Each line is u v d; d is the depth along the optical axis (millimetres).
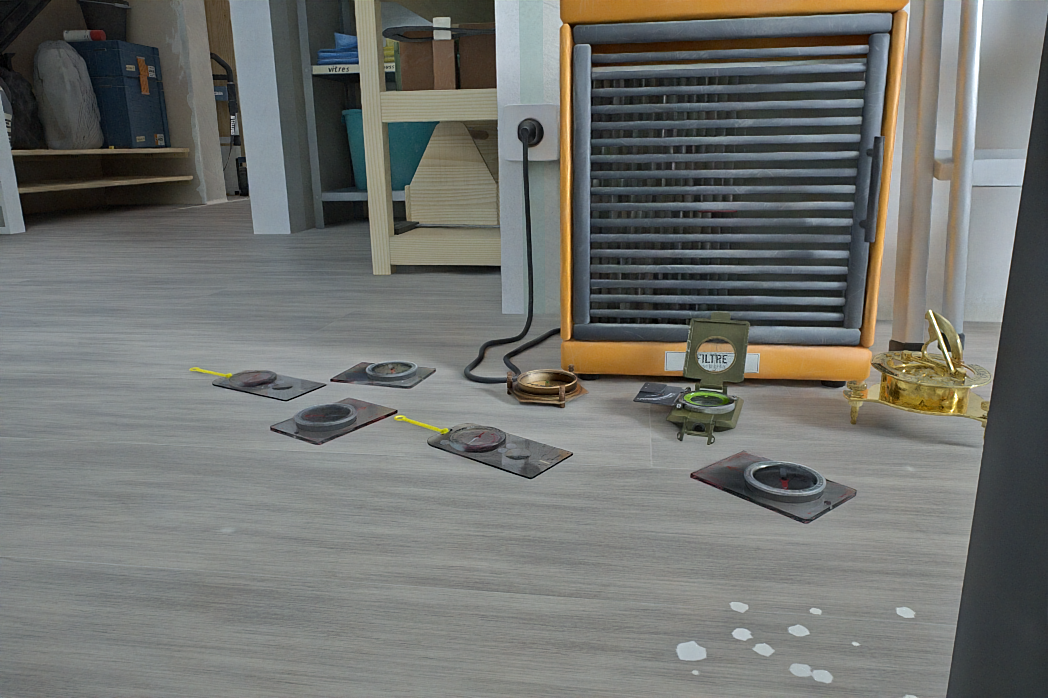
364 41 1481
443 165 1722
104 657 404
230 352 1008
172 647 411
